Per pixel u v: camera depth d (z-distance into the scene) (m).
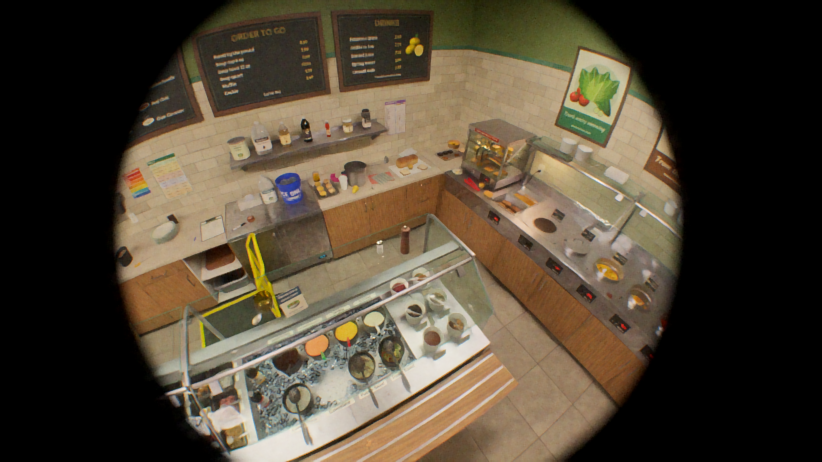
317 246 2.717
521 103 2.529
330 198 2.573
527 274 2.372
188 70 1.686
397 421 1.253
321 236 2.661
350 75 2.376
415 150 3.253
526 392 2.004
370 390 1.293
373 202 2.769
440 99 3.088
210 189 2.353
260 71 1.972
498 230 2.537
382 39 2.301
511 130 2.534
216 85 1.857
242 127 2.187
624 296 1.677
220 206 2.483
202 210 2.426
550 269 2.106
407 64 2.583
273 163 2.544
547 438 1.713
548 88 2.208
